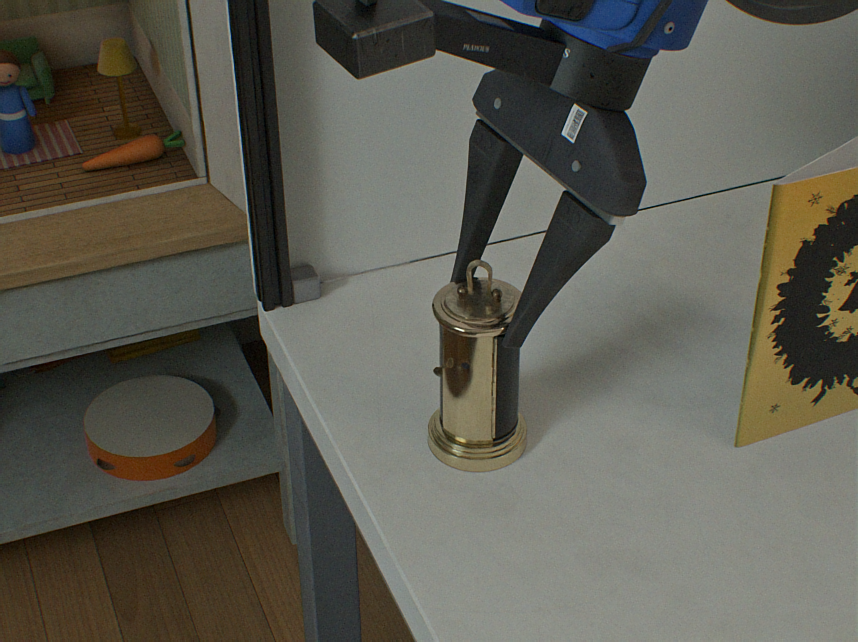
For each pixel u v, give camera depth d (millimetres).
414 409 898
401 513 825
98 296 1572
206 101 1554
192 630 1770
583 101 740
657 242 1043
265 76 883
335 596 1118
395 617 1783
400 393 910
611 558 795
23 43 1755
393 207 995
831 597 772
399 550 802
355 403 903
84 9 1804
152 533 1902
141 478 1790
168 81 1662
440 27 683
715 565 791
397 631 1765
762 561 793
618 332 958
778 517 820
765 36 1032
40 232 1552
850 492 835
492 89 800
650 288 998
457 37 692
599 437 875
